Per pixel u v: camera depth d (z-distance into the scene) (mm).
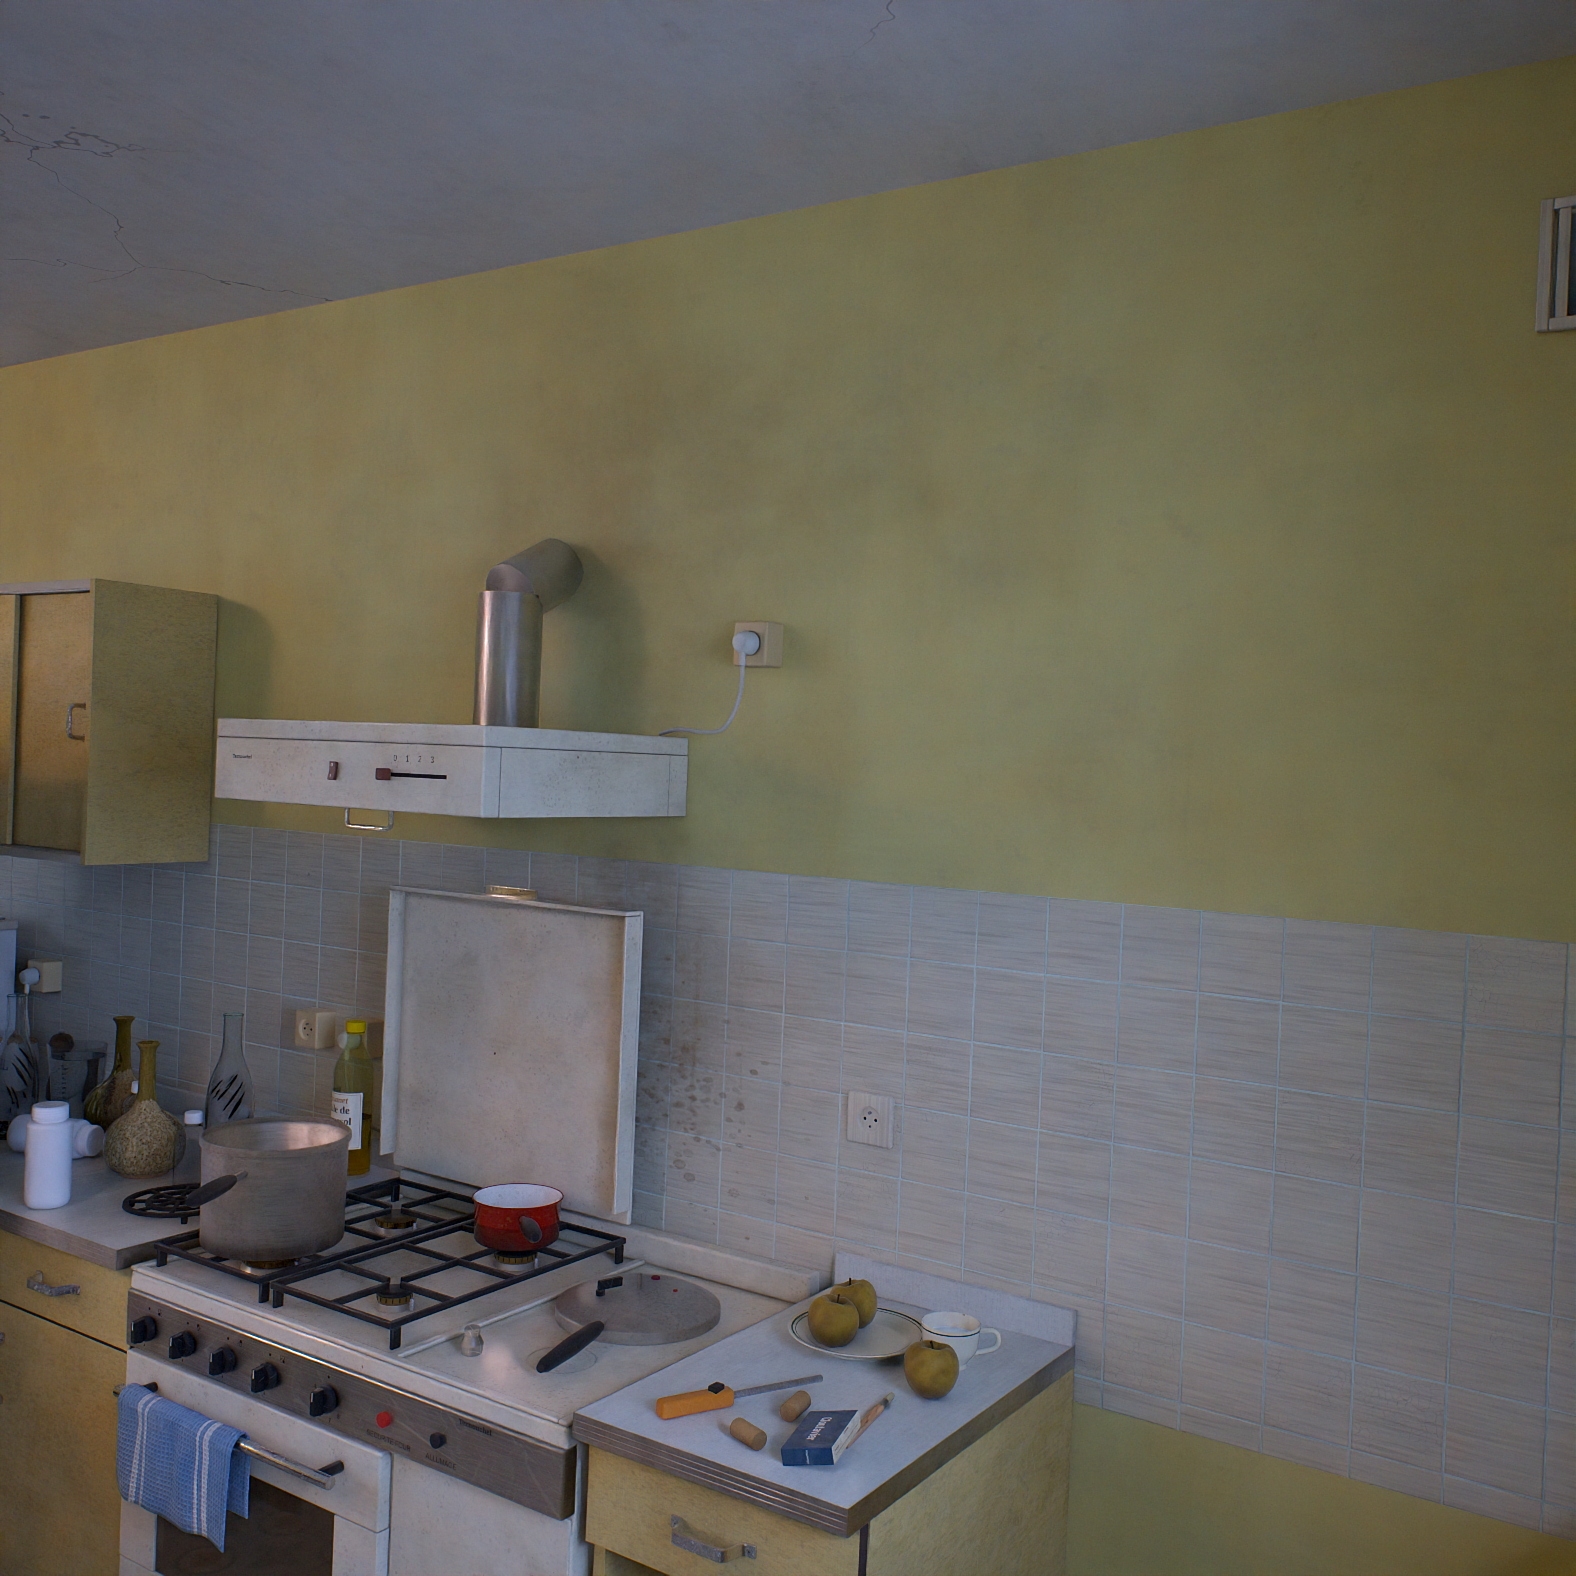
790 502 2437
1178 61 1884
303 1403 2150
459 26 1870
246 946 3172
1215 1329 2046
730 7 1796
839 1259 2351
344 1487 2101
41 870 3591
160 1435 2235
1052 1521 2108
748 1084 2469
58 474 3571
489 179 2365
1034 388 2206
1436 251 1908
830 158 2229
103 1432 2445
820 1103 2392
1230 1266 2035
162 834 3147
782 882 2437
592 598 2663
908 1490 1757
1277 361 2015
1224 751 2047
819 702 2402
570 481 2695
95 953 3467
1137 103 2006
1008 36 1839
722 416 2513
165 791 3149
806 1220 2404
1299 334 1999
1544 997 1831
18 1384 2580
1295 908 1993
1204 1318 2053
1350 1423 1949
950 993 2269
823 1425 1792
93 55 1991
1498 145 1870
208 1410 2267
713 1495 1781
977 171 2255
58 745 3108
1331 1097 1965
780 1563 1729
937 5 1771
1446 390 1899
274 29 1898
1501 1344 1852
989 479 2244
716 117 2103
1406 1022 1916
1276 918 2007
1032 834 2199
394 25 1875
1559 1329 1817
